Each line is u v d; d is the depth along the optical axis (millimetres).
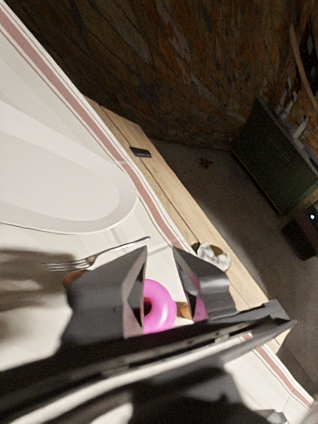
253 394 340
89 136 270
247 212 1737
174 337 52
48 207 196
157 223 322
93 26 782
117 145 298
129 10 799
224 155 1880
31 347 156
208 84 1103
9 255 169
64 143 230
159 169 670
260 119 1404
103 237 237
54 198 203
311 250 1938
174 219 655
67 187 217
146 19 830
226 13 960
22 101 235
